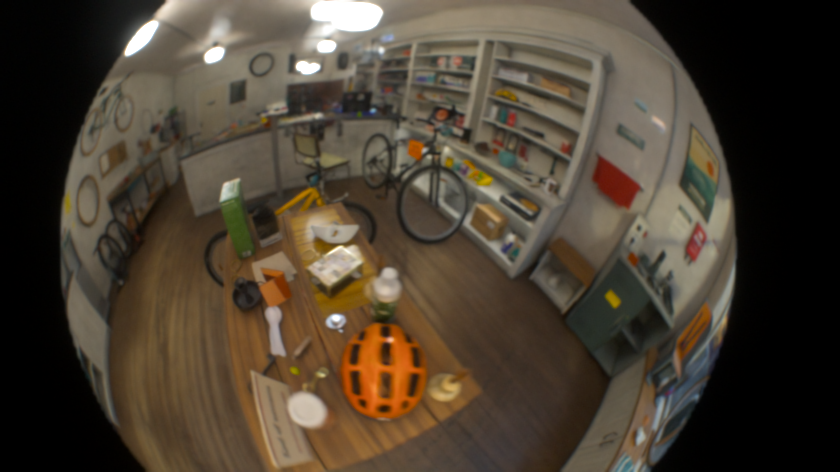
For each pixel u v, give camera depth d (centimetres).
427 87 265.1
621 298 89.5
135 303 78.7
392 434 36.4
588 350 121.6
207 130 341.0
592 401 82.1
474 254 202.8
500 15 110.5
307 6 134.5
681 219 44.7
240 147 184.0
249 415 31.2
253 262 69.6
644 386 37.4
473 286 172.1
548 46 84.2
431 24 194.2
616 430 32.1
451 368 51.8
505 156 161.6
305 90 576.8
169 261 131.6
